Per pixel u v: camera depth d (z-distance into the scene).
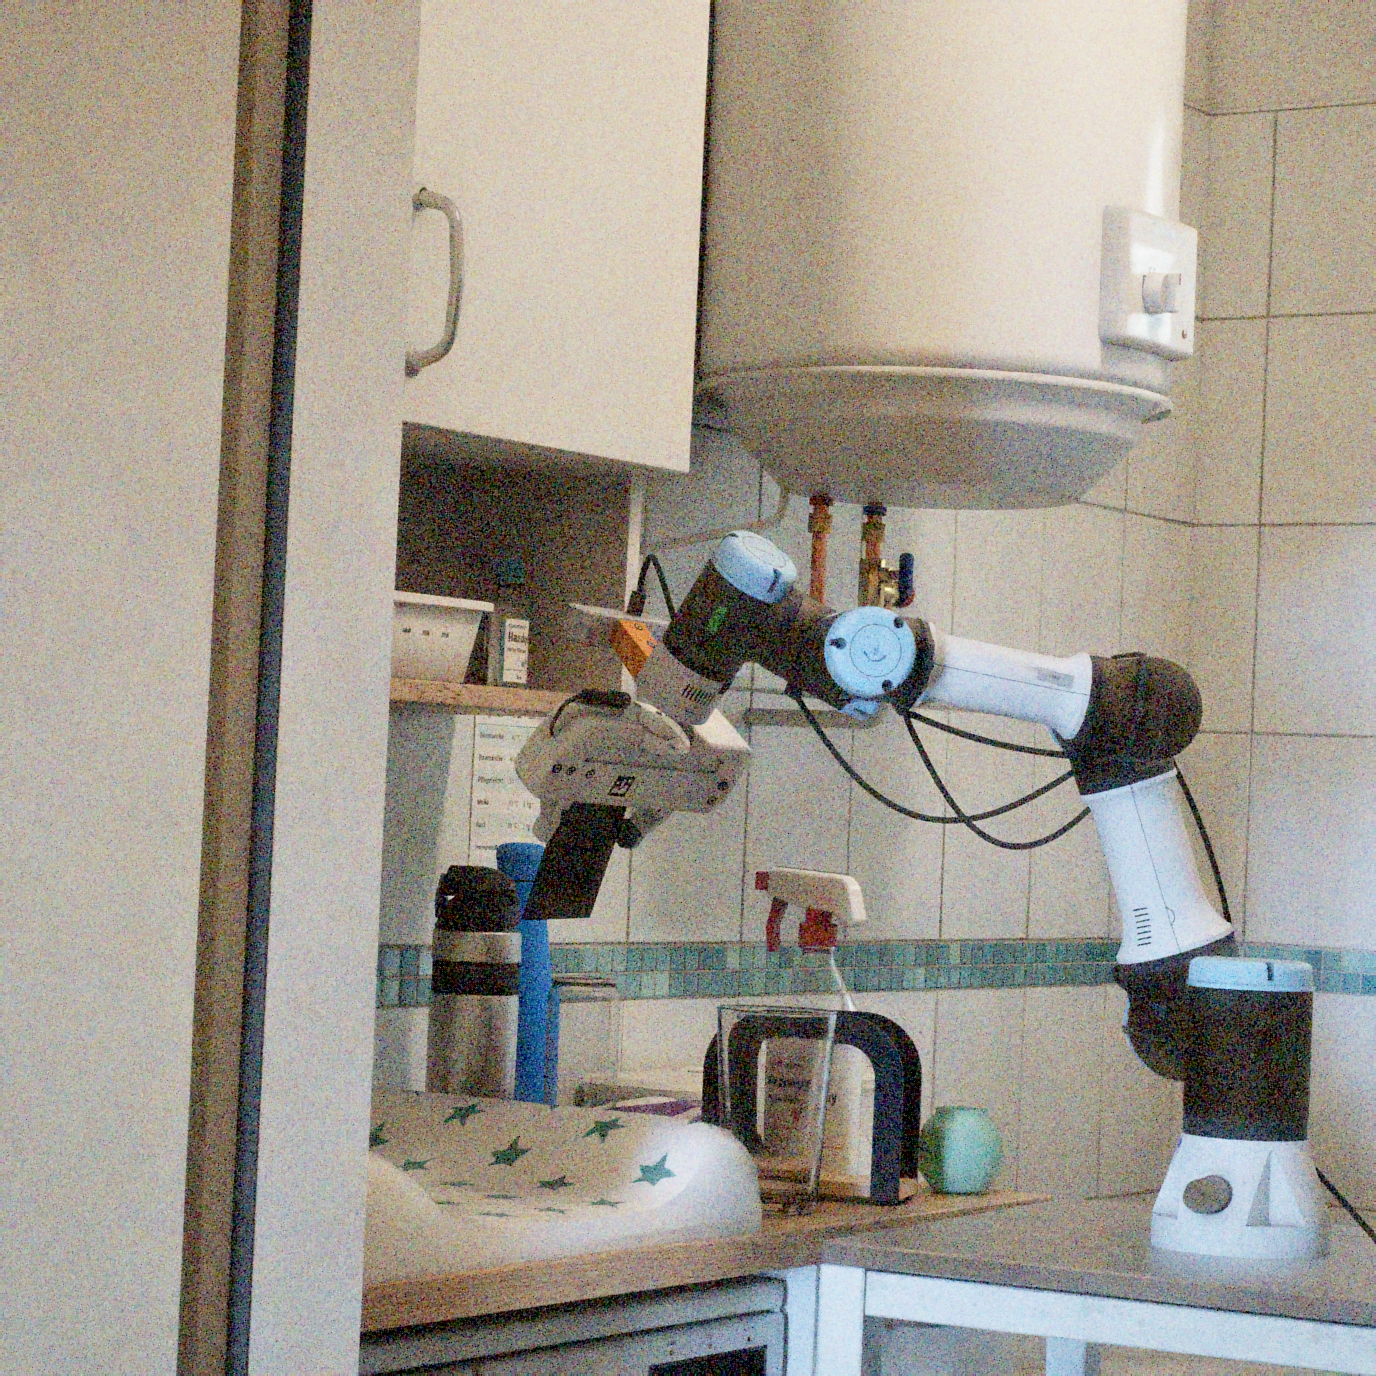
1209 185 4.532
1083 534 4.278
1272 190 4.486
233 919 2.078
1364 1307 2.370
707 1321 2.668
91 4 1.948
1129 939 2.745
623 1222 2.467
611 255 3.051
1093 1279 2.465
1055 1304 2.480
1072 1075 4.283
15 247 1.907
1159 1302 2.450
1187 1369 4.293
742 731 3.677
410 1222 2.267
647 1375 2.587
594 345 3.034
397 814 3.217
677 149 3.129
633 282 3.079
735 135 3.393
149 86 1.985
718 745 2.779
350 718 2.137
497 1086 2.998
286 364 2.090
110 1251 1.978
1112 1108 4.370
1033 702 2.628
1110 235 3.308
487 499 3.255
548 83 2.973
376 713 2.157
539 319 2.969
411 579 3.205
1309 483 4.438
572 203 3.004
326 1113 2.127
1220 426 4.508
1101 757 2.715
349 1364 2.149
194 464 2.019
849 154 3.292
